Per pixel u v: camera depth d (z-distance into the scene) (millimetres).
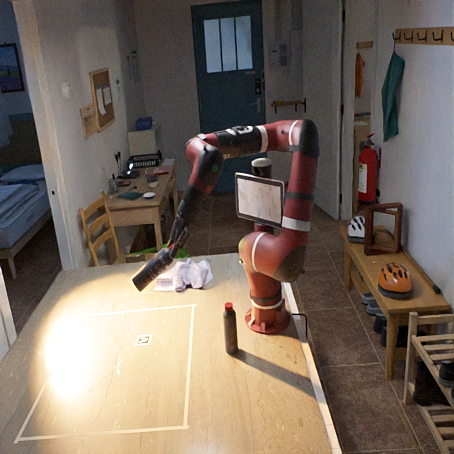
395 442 2254
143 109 5660
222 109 5787
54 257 4702
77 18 3310
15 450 1403
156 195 3571
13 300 3950
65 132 2935
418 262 2877
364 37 4888
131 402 1544
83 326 1999
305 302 3480
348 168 4685
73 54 3177
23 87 5704
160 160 4603
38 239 5206
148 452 1348
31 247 5008
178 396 1549
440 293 2588
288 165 5983
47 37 2729
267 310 1824
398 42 2952
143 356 1766
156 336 1878
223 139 1576
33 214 4678
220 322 1926
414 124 2813
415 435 2282
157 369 1687
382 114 3390
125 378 1659
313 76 4978
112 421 1474
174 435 1397
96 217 3486
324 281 3738
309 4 4833
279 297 1835
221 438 1369
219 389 1560
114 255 3623
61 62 2937
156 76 5661
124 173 4078
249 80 5673
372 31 4868
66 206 2878
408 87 2873
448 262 2467
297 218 1555
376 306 3022
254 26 5469
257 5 5397
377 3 3328
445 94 2389
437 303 2456
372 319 3200
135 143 4680
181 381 1615
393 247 2963
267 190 1686
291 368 1622
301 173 1547
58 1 2947
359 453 2216
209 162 1412
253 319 1872
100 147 3702
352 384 2643
